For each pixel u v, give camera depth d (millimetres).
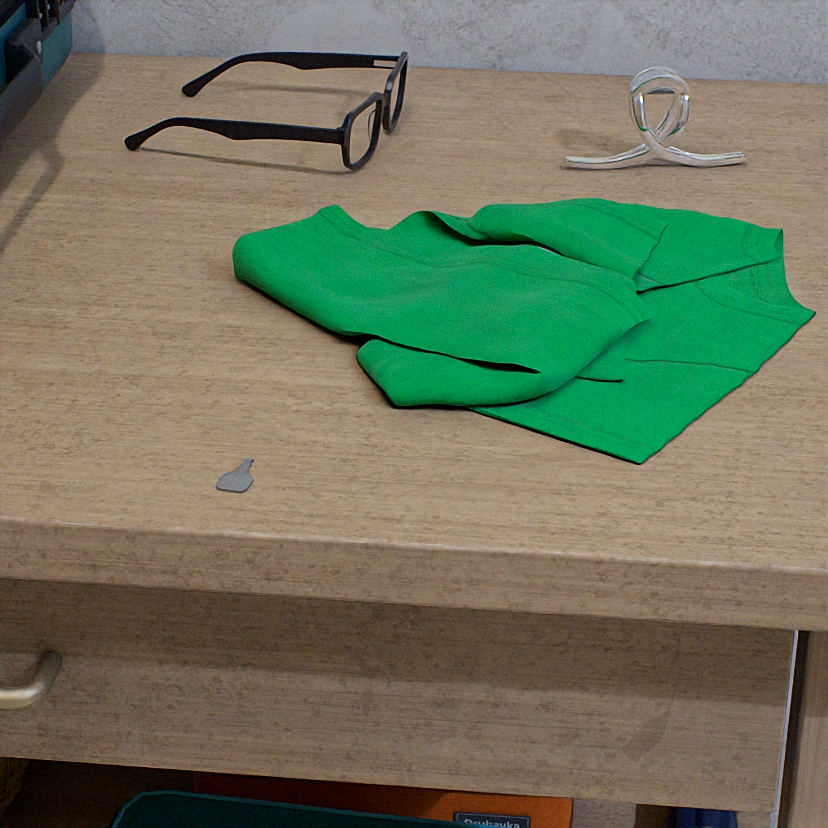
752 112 1366
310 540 903
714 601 894
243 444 973
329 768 998
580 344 1027
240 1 1441
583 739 974
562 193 1243
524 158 1292
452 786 995
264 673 977
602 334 1041
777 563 885
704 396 1013
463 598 907
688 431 986
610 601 900
